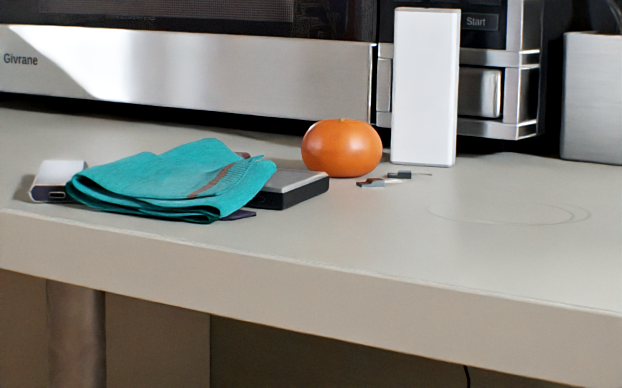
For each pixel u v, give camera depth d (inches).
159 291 23.98
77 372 44.04
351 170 30.93
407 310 21.04
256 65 38.33
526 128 34.64
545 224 25.98
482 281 20.90
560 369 19.64
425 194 29.28
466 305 20.42
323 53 36.93
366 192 29.36
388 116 36.21
